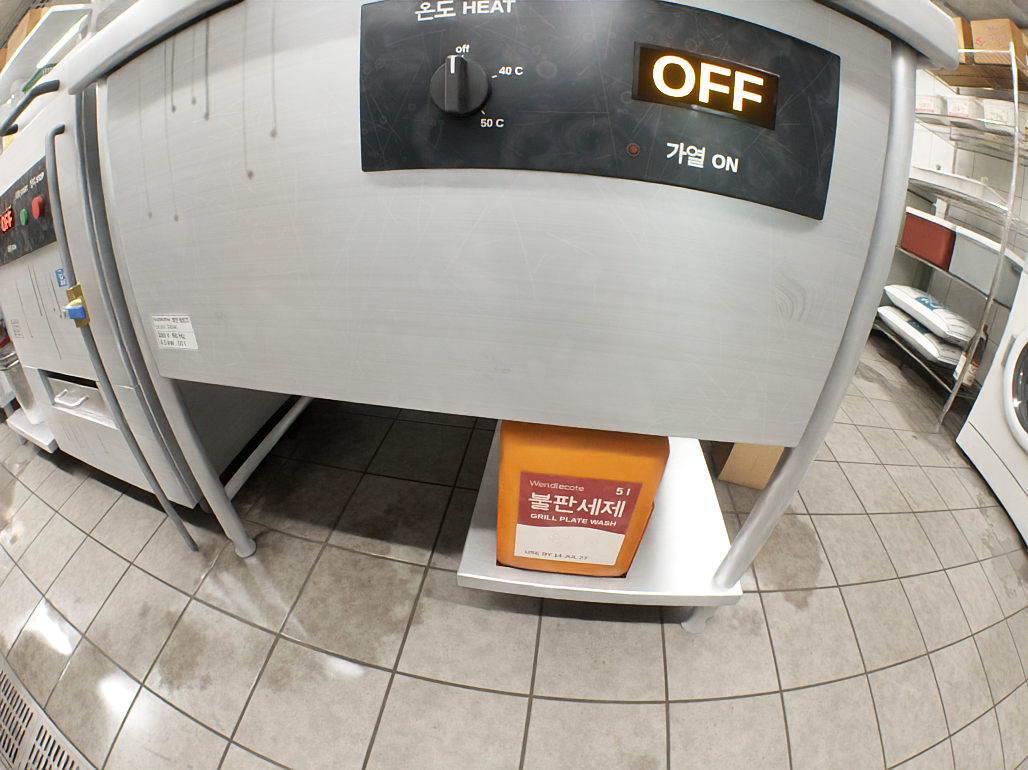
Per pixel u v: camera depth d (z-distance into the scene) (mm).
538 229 296
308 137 273
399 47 226
